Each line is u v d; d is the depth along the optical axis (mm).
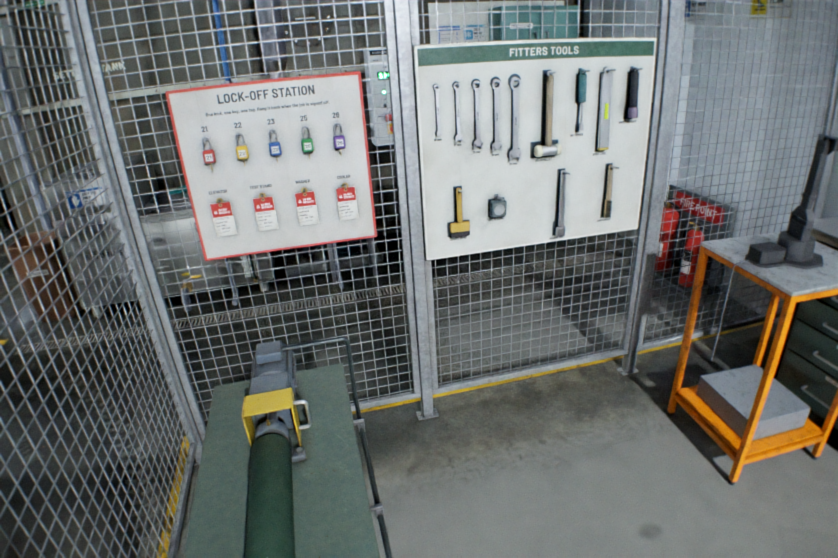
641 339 2480
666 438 2099
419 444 2179
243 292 3732
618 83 1869
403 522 1812
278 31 3248
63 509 1891
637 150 2009
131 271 1675
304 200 1759
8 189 3721
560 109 1858
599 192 2046
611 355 2473
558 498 1863
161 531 1801
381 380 2623
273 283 3849
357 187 1798
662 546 1627
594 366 2618
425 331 2130
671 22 1826
